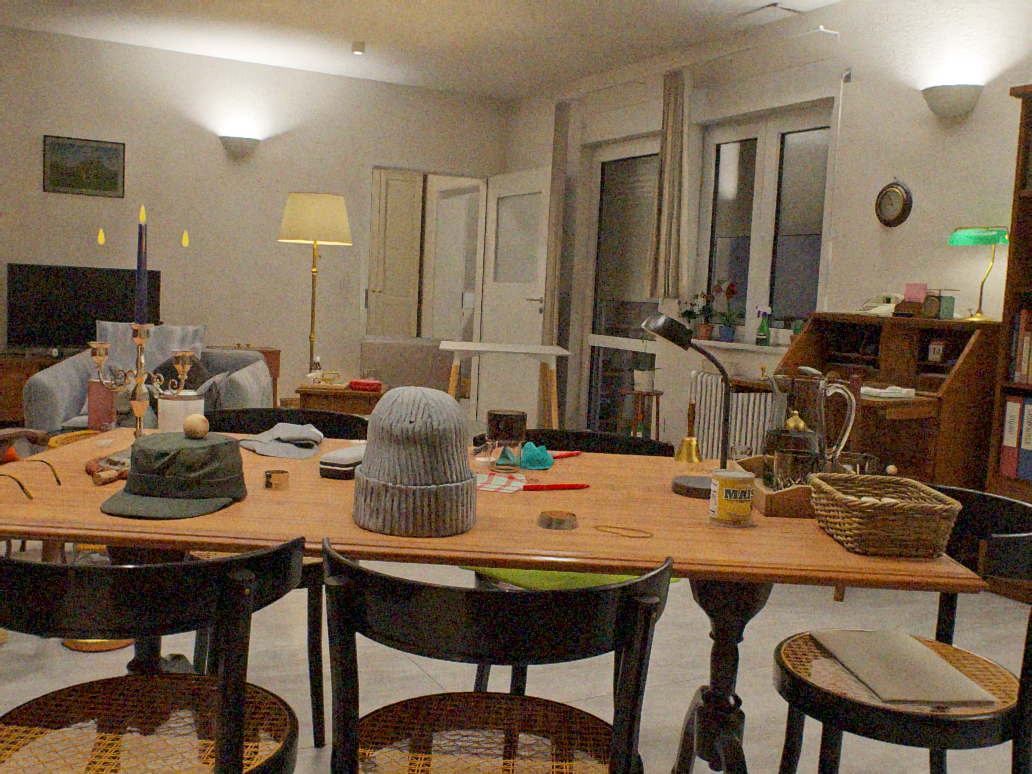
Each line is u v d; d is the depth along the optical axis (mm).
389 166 7880
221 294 7384
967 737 1635
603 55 6588
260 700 1588
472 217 10662
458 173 8165
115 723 1464
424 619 1182
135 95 6958
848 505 1434
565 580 2181
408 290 9808
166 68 7035
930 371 4523
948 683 1742
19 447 6166
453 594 1165
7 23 6467
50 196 6772
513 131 8252
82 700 1534
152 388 3672
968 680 1760
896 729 1643
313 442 2099
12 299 6522
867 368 4739
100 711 1501
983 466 4185
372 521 1444
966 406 4092
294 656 2973
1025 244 3951
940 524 1426
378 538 1412
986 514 1938
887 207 4866
